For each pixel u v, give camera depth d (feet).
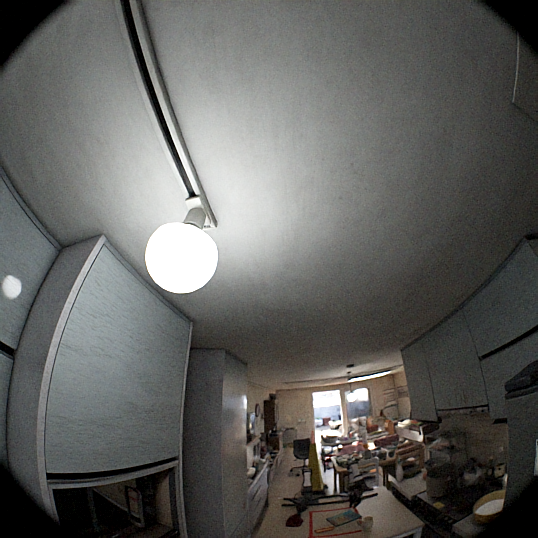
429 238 1.512
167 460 1.427
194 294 2.187
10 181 0.626
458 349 2.946
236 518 2.004
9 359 0.534
